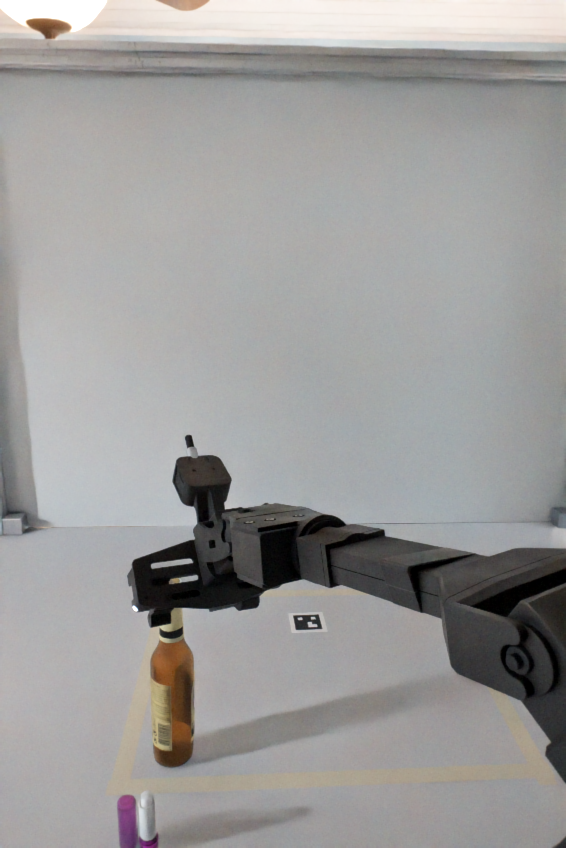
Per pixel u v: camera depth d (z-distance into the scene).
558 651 0.212
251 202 1.227
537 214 1.257
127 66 1.126
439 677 0.893
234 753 0.753
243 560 0.423
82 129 1.181
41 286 1.249
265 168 1.213
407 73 1.154
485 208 1.250
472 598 0.251
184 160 1.202
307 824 0.659
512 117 1.210
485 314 1.303
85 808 0.676
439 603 0.296
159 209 1.223
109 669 0.904
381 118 1.199
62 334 1.274
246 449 1.353
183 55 1.129
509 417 1.362
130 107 1.175
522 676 0.222
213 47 1.120
